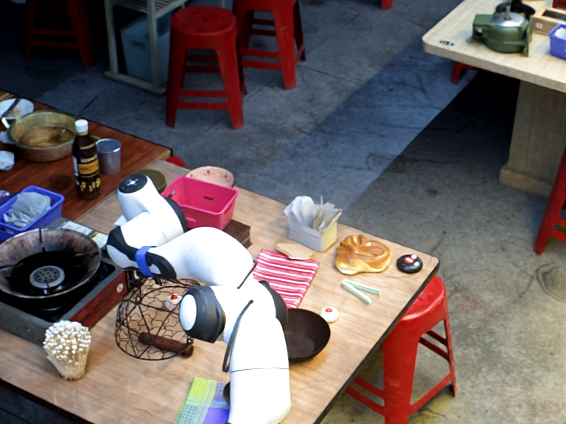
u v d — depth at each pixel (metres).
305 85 5.155
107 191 3.085
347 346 2.604
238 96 4.740
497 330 3.828
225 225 2.837
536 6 4.296
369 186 4.502
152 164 3.177
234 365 1.952
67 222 2.771
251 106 4.962
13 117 3.365
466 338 3.783
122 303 2.670
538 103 4.320
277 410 1.929
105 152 3.172
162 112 4.866
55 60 5.194
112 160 3.120
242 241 2.853
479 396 3.557
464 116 5.034
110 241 2.287
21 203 2.860
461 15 4.176
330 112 4.967
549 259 4.184
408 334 3.179
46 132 3.243
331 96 5.087
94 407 2.383
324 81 5.200
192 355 2.540
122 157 3.231
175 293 2.716
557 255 4.209
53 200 3.031
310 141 4.753
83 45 5.096
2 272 2.551
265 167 4.562
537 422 3.479
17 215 2.845
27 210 2.858
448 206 4.425
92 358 2.507
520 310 3.925
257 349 1.943
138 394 2.425
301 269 2.812
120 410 2.382
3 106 3.398
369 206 4.385
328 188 4.469
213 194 2.867
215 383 2.447
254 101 5.001
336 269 2.840
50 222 2.890
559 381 3.640
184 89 5.047
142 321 2.623
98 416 2.362
